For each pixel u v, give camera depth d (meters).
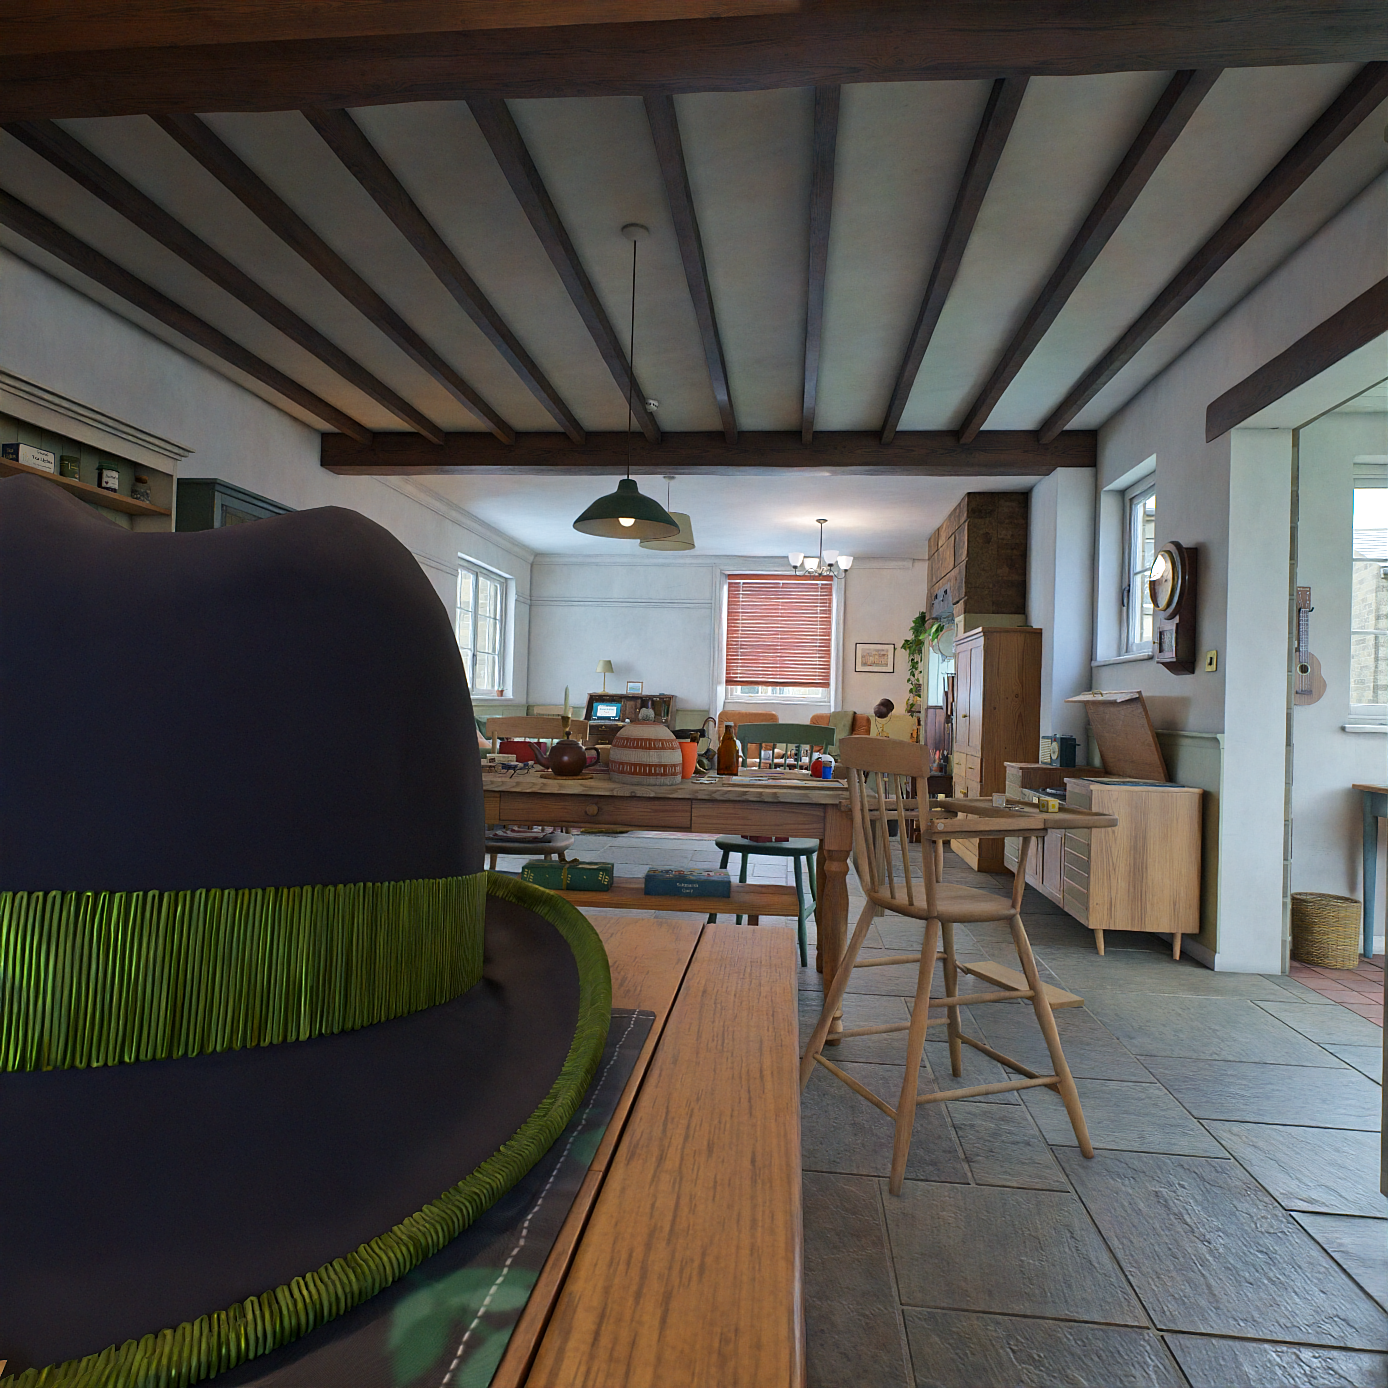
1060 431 5.048
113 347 4.003
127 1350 0.128
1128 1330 1.485
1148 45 1.941
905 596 9.955
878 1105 1.992
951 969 2.389
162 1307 0.135
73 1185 0.146
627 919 0.419
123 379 4.067
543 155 2.758
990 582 6.809
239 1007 0.177
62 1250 0.138
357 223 3.189
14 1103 0.155
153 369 4.254
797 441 5.434
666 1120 0.218
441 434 5.625
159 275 3.634
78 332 3.807
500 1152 0.183
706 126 2.597
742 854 3.926
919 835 6.846
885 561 9.933
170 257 3.480
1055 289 3.376
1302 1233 1.775
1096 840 3.754
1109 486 5.056
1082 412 4.962
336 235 3.276
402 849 0.215
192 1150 0.157
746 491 7.022
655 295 3.685
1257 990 3.360
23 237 3.357
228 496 4.275
